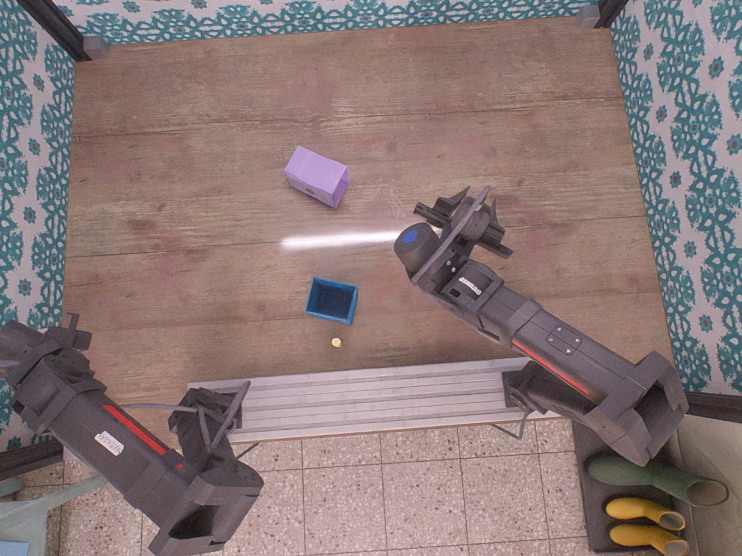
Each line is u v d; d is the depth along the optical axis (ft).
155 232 3.193
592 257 3.172
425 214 2.328
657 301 3.116
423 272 1.936
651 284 3.138
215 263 3.153
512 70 3.442
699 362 2.810
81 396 1.655
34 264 2.853
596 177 3.284
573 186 3.270
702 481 4.413
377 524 5.304
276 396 2.863
